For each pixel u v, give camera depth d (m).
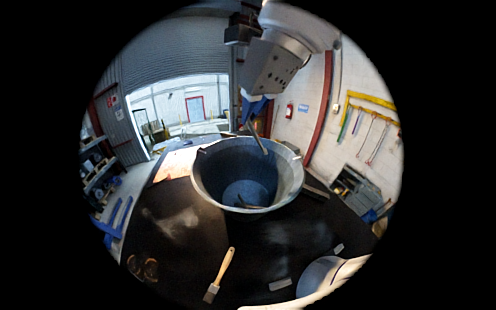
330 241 0.162
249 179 0.471
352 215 0.204
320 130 1.360
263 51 0.056
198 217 0.299
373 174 0.524
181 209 0.317
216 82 6.259
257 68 0.076
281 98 2.169
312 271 0.082
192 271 0.125
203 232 0.250
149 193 0.351
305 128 1.787
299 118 1.862
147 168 1.823
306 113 1.636
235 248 0.211
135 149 1.755
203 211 0.324
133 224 0.182
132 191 1.114
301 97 1.595
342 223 0.199
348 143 0.937
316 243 0.178
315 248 0.164
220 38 1.098
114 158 1.107
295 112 1.914
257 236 0.245
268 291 0.081
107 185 0.760
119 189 1.025
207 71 1.579
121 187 1.091
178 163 0.604
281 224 0.274
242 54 1.594
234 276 0.130
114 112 0.895
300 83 1.449
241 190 0.418
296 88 1.608
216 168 0.354
